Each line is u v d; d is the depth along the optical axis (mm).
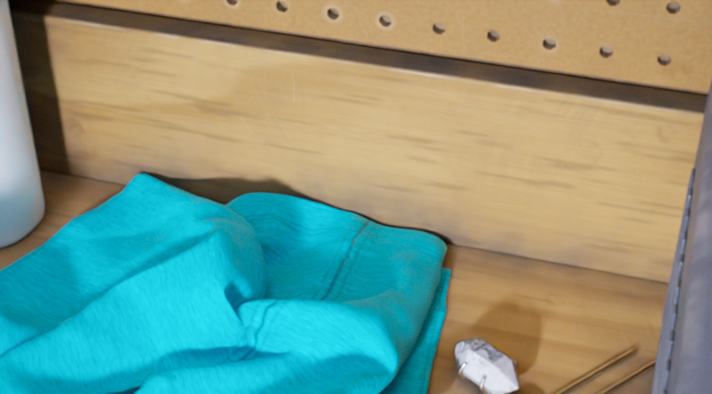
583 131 563
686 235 424
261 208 612
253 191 641
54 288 589
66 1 631
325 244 603
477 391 536
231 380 518
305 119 605
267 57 591
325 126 604
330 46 591
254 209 611
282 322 532
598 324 573
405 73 573
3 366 512
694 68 522
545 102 560
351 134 602
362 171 613
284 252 607
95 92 634
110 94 632
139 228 621
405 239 610
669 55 522
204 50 599
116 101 634
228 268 538
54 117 653
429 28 549
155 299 544
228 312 531
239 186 642
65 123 653
